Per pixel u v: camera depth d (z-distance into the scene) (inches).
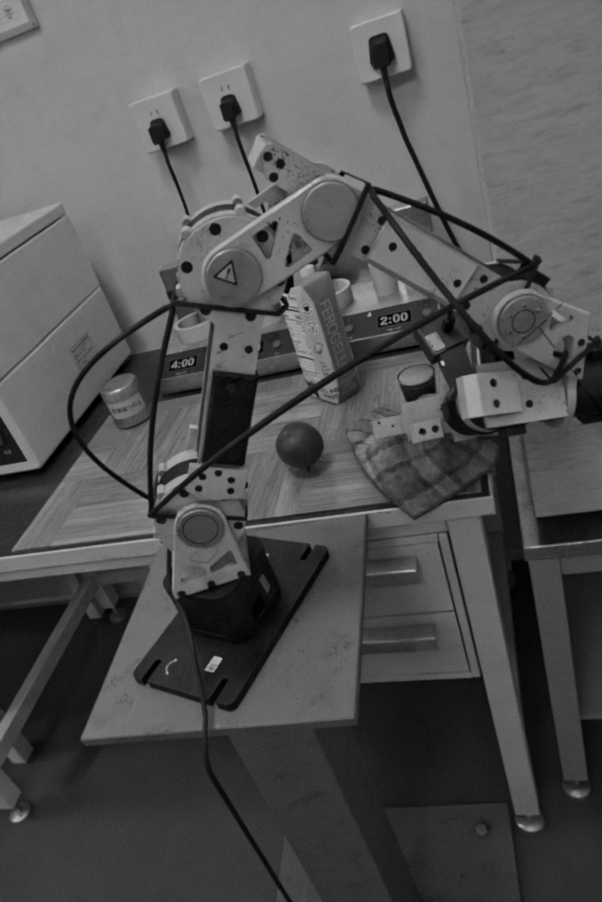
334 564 29.42
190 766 59.03
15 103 51.42
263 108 48.64
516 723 40.17
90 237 56.46
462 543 33.15
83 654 74.81
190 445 25.88
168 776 58.87
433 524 33.05
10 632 81.87
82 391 50.60
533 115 24.87
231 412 22.45
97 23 47.42
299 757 30.50
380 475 32.07
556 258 27.57
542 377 23.99
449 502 30.93
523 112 24.87
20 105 51.44
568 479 33.36
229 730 24.23
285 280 20.73
